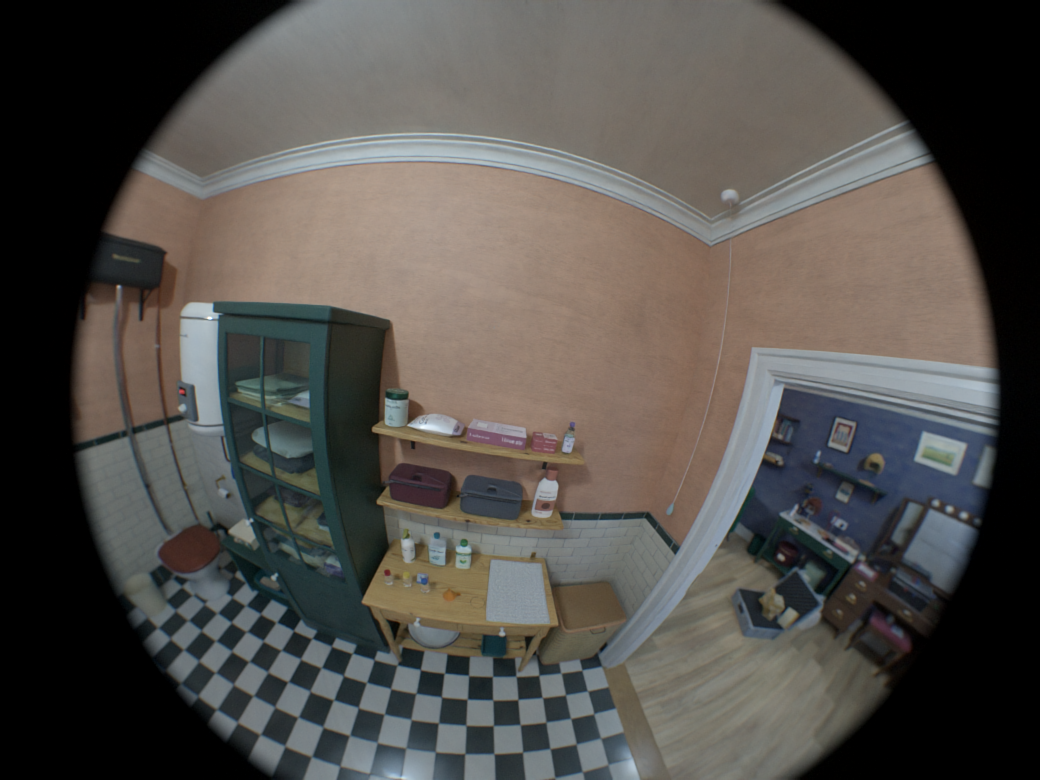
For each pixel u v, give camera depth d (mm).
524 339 913
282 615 672
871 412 1078
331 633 726
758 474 2480
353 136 515
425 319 847
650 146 536
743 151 383
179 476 553
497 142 647
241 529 683
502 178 755
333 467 575
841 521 1152
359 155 599
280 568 601
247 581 655
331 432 561
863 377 283
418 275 806
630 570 1148
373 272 772
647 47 192
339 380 578
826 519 1341
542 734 525
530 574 997
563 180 775
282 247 651
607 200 825
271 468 522
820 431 1678
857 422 1220
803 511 1612
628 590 1094
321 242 693
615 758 375
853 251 271
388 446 925
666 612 819
